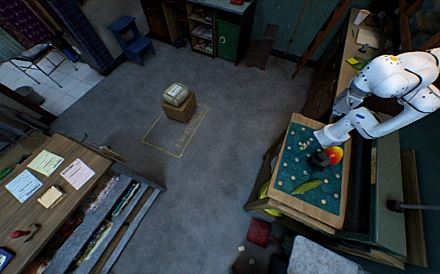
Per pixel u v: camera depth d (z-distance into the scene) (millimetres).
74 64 2466
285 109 2144
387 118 796
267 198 850
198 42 2658
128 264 1330
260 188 1440
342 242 714
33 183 734
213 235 1441
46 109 2054
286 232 1465
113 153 864
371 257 797
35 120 1775
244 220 1504
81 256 958
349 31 1567
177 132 1938
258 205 993
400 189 631
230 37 2251
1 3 1494
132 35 2487
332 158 800
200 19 2179
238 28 2099
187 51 2681
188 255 1368
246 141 1901
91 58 2079
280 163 873
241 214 1528
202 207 1549
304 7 1946
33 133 1733
